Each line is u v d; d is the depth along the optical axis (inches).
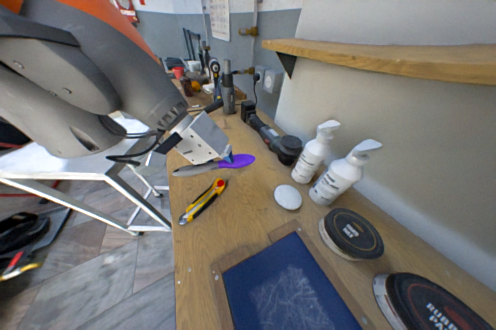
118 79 7.91
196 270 11.53
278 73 23.47
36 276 39.63
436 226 12.58
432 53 8.45
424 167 11.97
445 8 9.79
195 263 11.84
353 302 10.35
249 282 10.74
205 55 52.29
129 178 61.15
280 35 22.45
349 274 11.56
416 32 10.71
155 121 9.86
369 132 14.33
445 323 8.84
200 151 12.07
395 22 11.38
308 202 15.86
